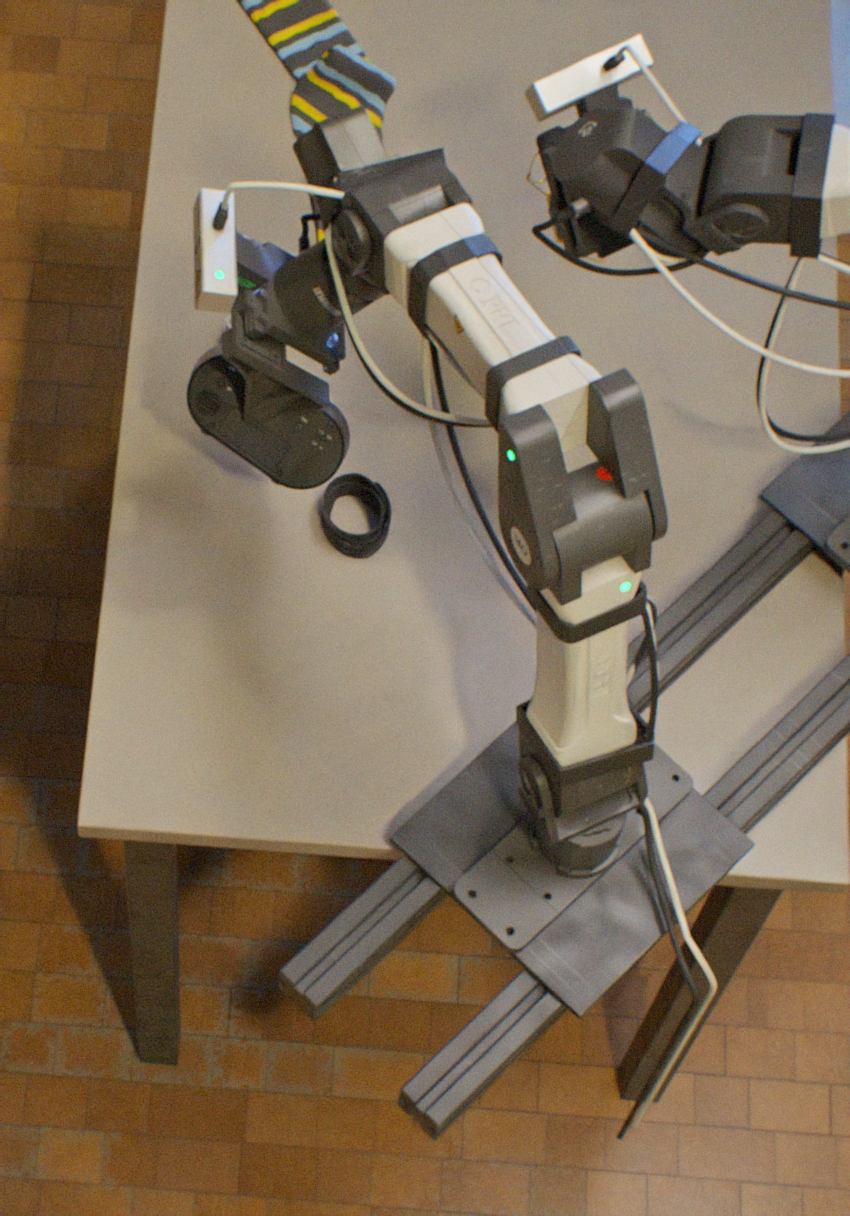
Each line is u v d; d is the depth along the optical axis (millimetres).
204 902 2811
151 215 2273
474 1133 2712
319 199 1840
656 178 1787
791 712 2044
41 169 3193
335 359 1899
